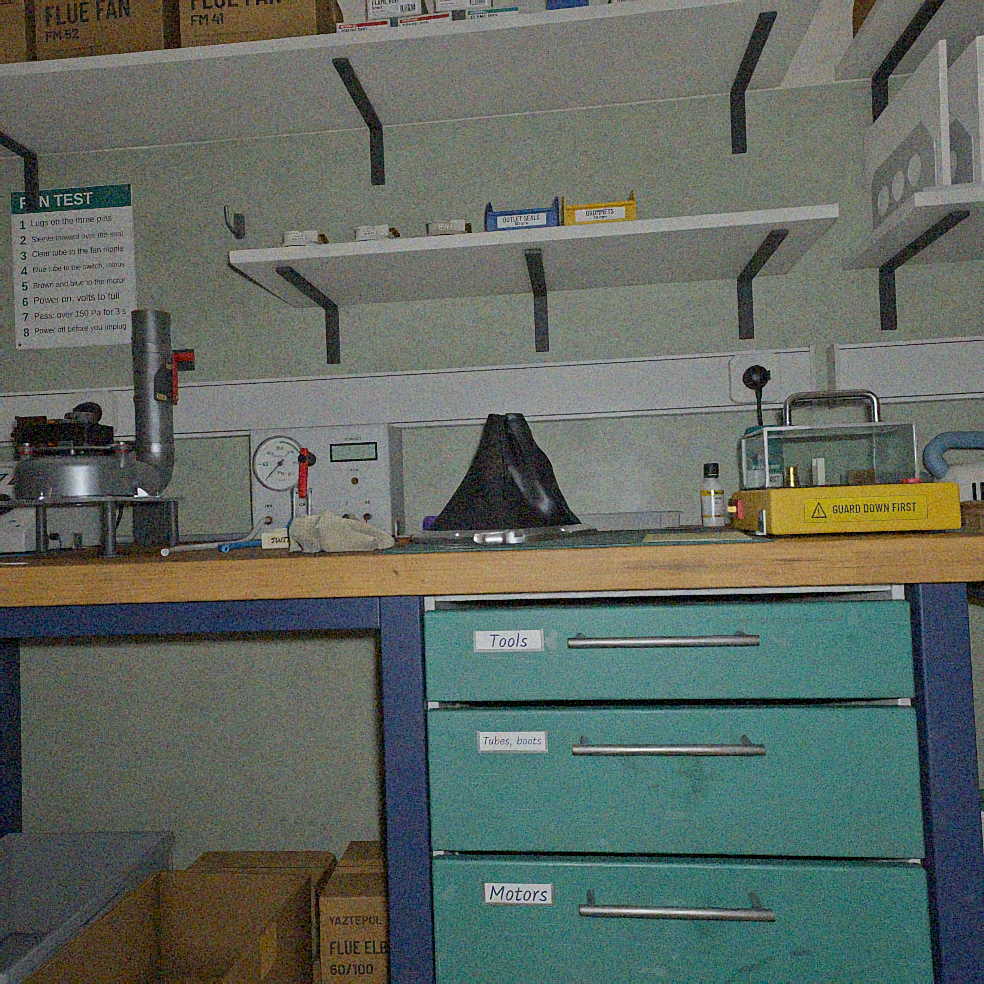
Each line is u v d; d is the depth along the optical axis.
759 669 0.782
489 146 1.388
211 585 0.803
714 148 1.345
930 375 1.262
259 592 0.797
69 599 0.820
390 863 0.818
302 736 1.406
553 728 0.803
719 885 0.782
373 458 1.231
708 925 0.783
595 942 0.795
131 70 1.212
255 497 1.252
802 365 1.284
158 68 1.208
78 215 1.466
